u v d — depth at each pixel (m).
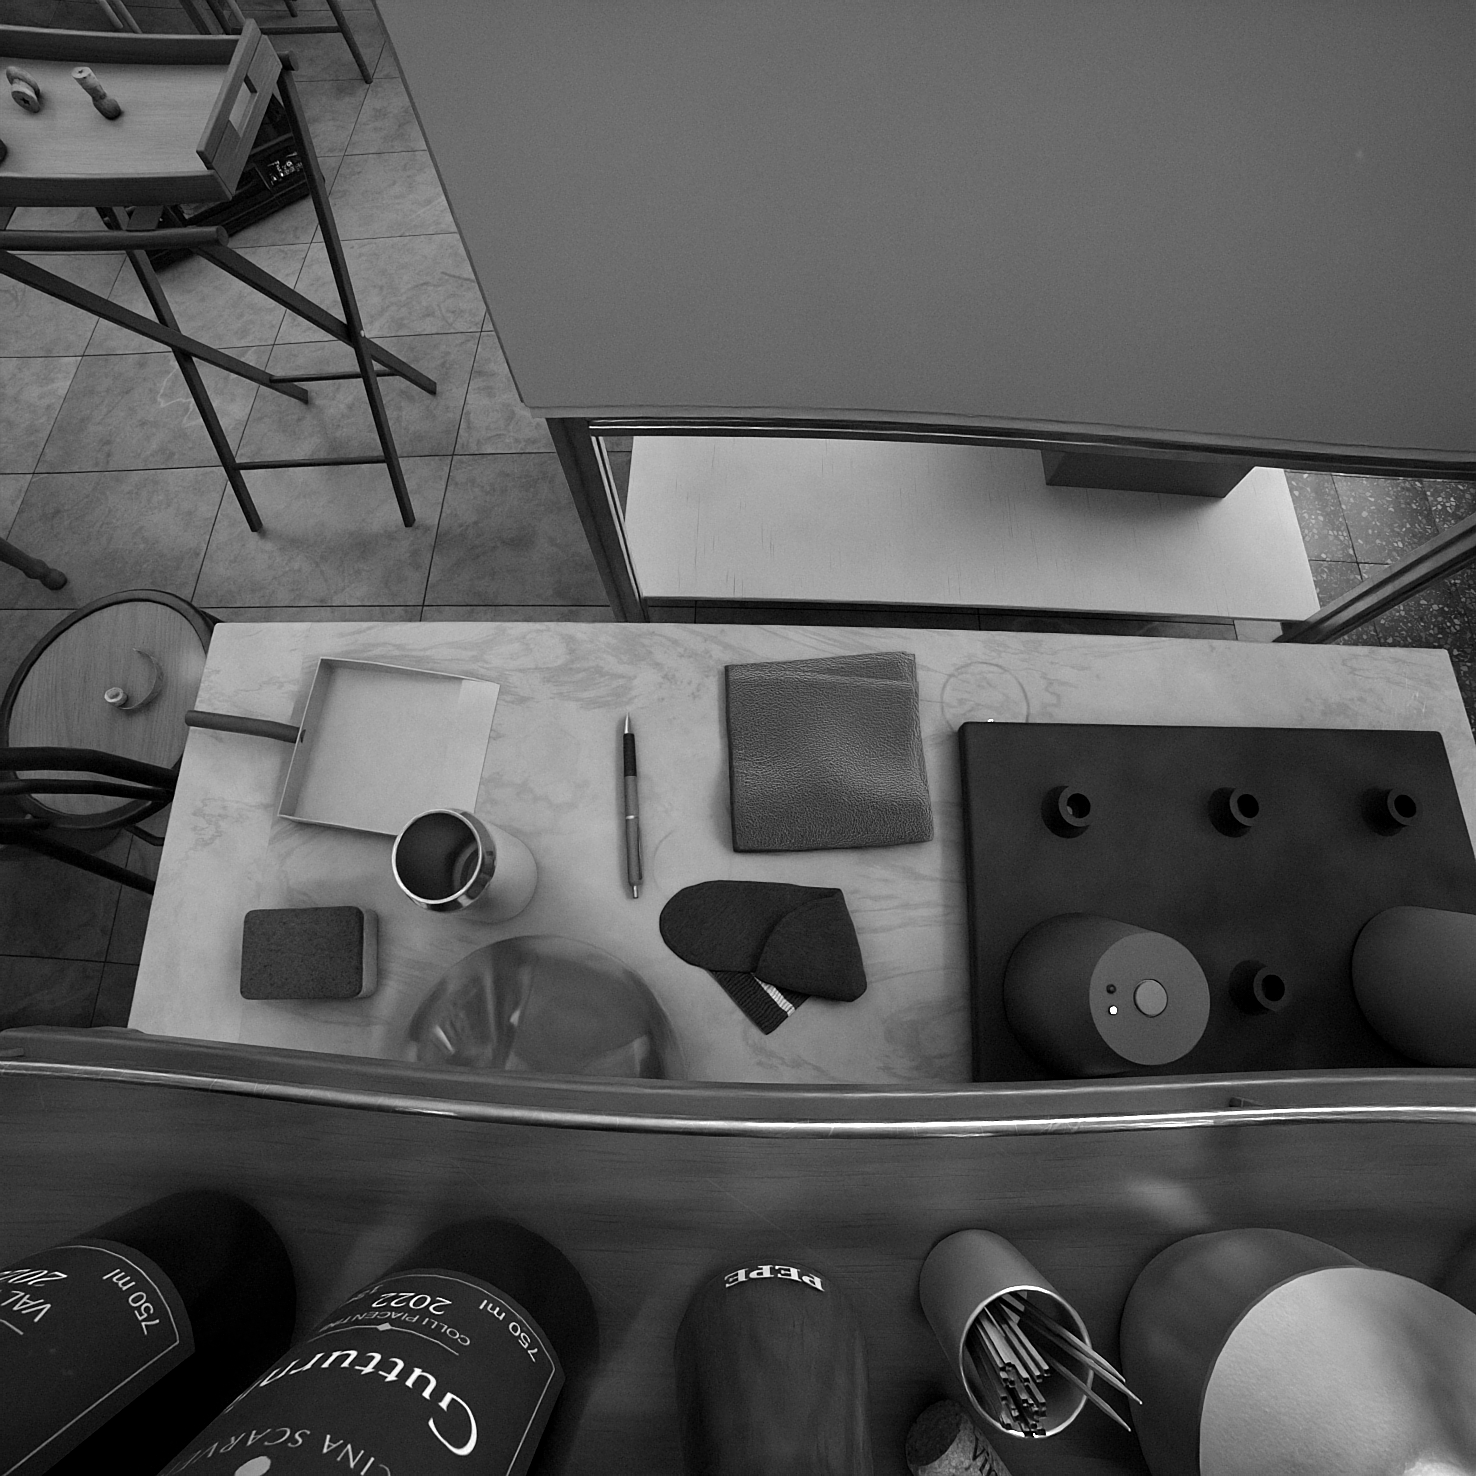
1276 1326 0.164
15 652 1.614
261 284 1.093
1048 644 0.615
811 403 0.787
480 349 1.861
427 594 1.640
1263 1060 0.491
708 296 0.653
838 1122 0.218
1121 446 0.845
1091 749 0.564
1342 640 1.587
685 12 0.429
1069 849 0.541
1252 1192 0.229
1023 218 0.559
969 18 0.426
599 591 1.635
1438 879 0.528
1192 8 0.417
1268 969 0.490
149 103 1.008
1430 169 0.500
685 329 0.691
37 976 1.384
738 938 0.543
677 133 0.505
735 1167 0.235
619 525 1.111
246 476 1.754
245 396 1.835
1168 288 0.610
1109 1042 0.407
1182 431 0.795
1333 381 0.695
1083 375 0.720
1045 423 0.803
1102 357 0.695
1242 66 0.444
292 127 1.121
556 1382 0.170
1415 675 0.604
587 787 0.582
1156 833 0.544
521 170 0.532
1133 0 0.414
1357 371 0.680
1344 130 0.477
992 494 1.431
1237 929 0.520
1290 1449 0.154
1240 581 1.372
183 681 1.087
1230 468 1.339
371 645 0.621
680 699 0.603
